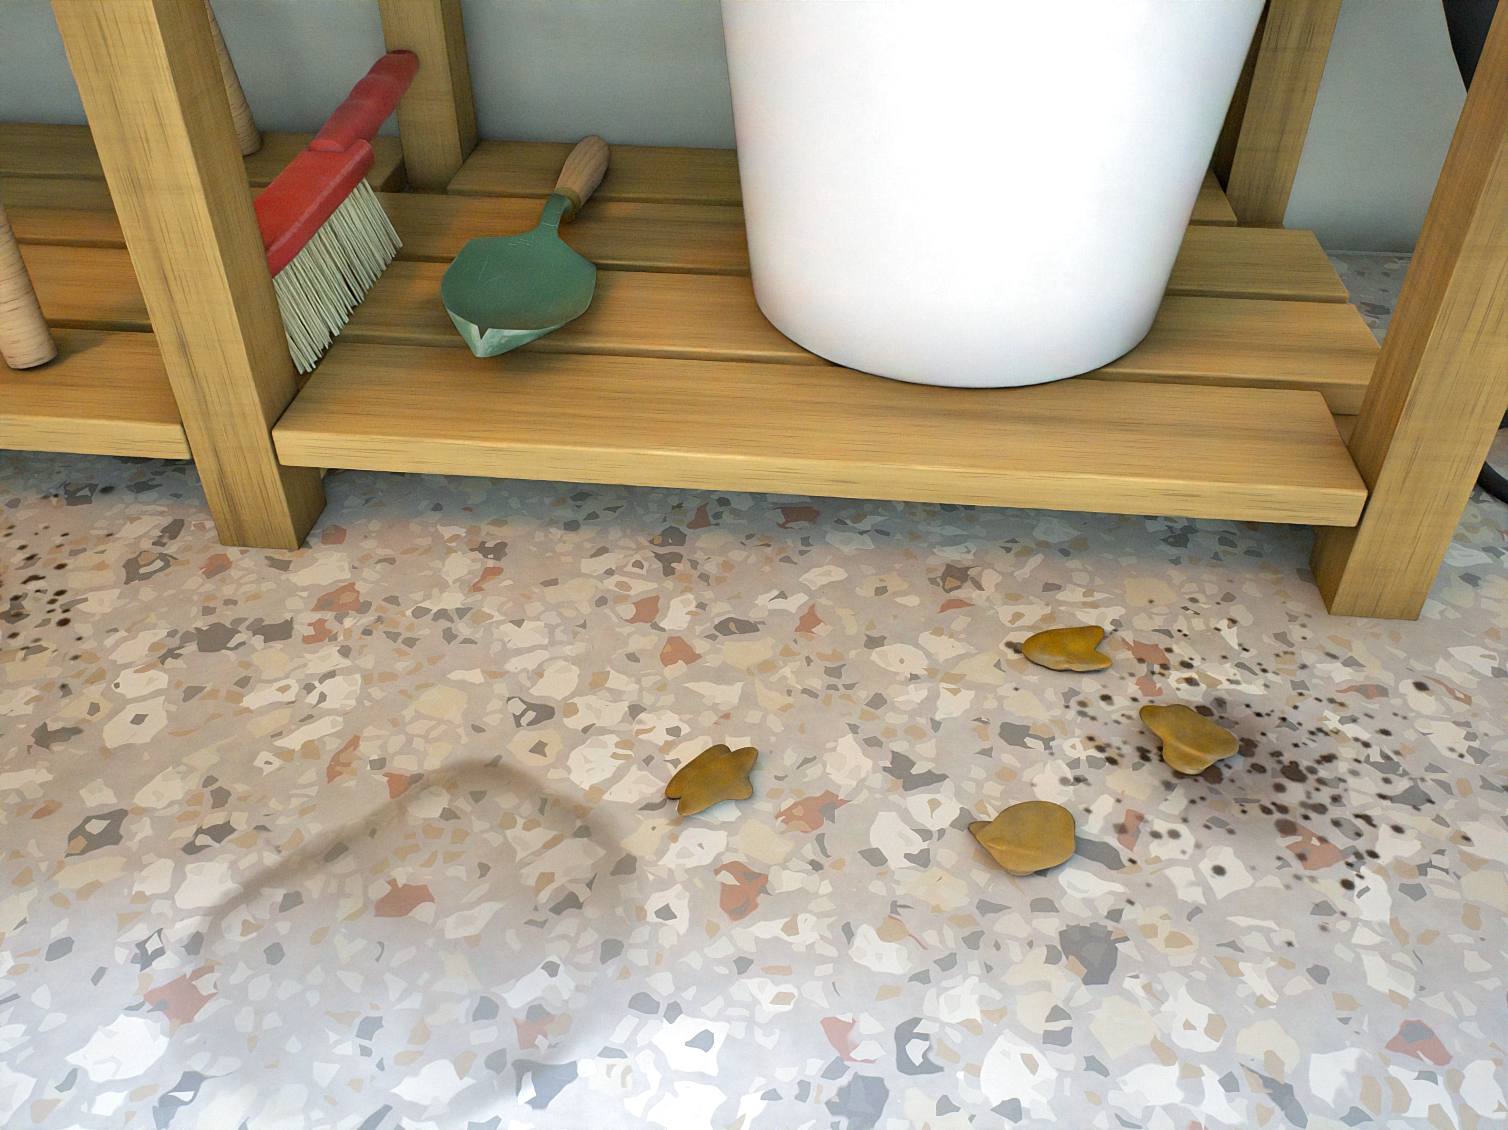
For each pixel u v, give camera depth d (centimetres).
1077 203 55.5
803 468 57.6
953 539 64.3
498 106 89.7
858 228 57.9
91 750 53.0
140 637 58.5
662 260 73.3
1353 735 53.8
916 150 54.2
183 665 57.1
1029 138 53.1
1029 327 59.7
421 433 59.0
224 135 53.7
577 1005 43.8
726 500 66.9
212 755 52.8
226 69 82.0
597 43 86.4
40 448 61.2
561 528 65.0
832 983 44.5
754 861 48.6
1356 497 55.7
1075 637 57.3
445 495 67.3
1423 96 83.3
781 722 54.3
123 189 52.5
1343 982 44.5
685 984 44.4
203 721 54.3
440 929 46.2
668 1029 43.1
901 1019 43.4
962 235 56.3
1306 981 44.6
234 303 55.4
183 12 50.0
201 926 46.3
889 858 48.7
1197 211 78.8
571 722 54.3
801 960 45.2
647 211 78.7
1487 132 47.1
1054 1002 43.9
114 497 67.1
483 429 59.3
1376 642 58.3
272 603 60.4
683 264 73.0
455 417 60.1
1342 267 88.6
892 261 58.1
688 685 56.1
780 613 59.9
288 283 62.9
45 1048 42.5
